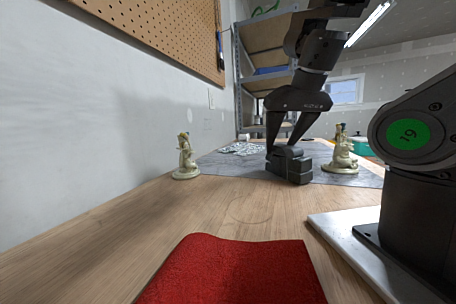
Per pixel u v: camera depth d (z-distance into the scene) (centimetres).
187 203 27.6
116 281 14.3
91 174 30.4
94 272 15.4
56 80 25.7
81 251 18.1
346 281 13.1
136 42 40.1
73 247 18.9
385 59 376.4
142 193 32.9
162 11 46.1
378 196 25.9
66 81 26.9
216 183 35.7
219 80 90.0
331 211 22.6
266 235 18.8
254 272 13.3
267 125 31.7
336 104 435.0
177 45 52.9
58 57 25.9
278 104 27.3
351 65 402.3
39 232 23.8
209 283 12.3
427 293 11.0
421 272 12.0
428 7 241.7
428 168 10.8
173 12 50.9
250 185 33.4
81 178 28.9
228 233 19.5
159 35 44.9
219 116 95.7
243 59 160.7
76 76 28.2
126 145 37.4
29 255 18.0
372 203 24.0
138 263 16.1
